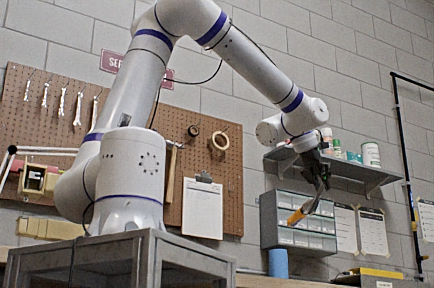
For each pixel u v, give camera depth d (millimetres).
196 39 1707
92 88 2585
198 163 2761
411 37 4242
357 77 3718
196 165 2750
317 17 3708
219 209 2724
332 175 3276
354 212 3269
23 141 2324
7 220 2208
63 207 1435
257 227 2855
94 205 1279
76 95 2528
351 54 3771
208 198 2712
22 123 2348
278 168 3060
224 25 1688
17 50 2478
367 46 3900
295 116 1881
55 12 2648
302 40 3545
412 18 4343
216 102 2991
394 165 3613
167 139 2715
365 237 3244
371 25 4014
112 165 1267
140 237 1046
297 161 3065
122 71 1616
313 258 2983
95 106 2528
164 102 2809
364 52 3857
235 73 3138
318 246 2834
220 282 1259
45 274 1248
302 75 3433
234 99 3068
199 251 1168
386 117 3741
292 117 1890
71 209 1417
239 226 2764
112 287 1405
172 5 1641
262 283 1826
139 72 1603
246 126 3048
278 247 2763
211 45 1724
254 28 3346
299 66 3447
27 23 2549
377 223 3339
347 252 3130
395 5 4275
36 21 2577
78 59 2627
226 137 2857
